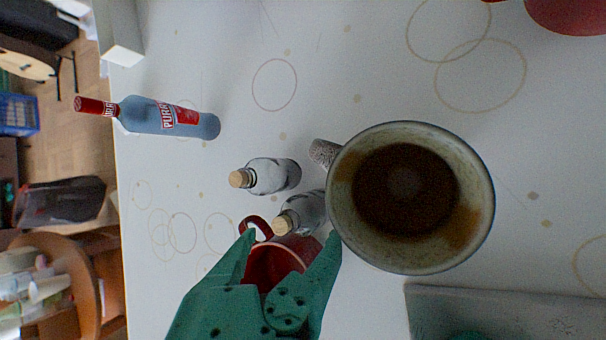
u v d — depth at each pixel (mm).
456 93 218
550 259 193
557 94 190
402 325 240
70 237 1526
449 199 178
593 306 173
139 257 427
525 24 198
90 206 1750
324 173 274
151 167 410
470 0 213
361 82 255
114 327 1232
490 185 115
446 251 130
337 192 157
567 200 188
